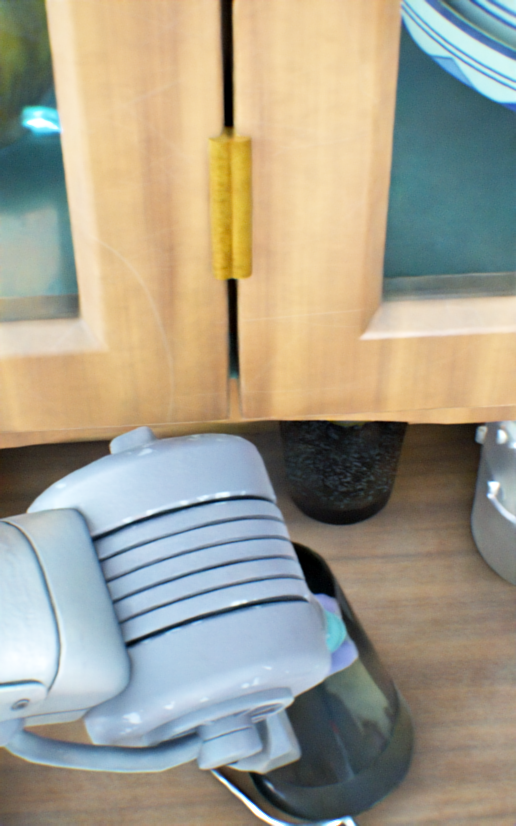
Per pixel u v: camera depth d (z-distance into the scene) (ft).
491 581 3.015
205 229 1.466
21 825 2.696
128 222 1.453
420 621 2.958
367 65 1.339
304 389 1.642
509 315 1.596
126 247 1.476
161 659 1.188
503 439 2.760
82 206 1.445
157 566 1.206
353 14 1.299
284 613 1.225
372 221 1.479
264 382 1.629
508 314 1.596
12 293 1.709
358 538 3.078
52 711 1.189
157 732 1.226
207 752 1.241
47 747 1.182
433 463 3.193
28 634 1.120
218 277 1.505
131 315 1.543
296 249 1.493
